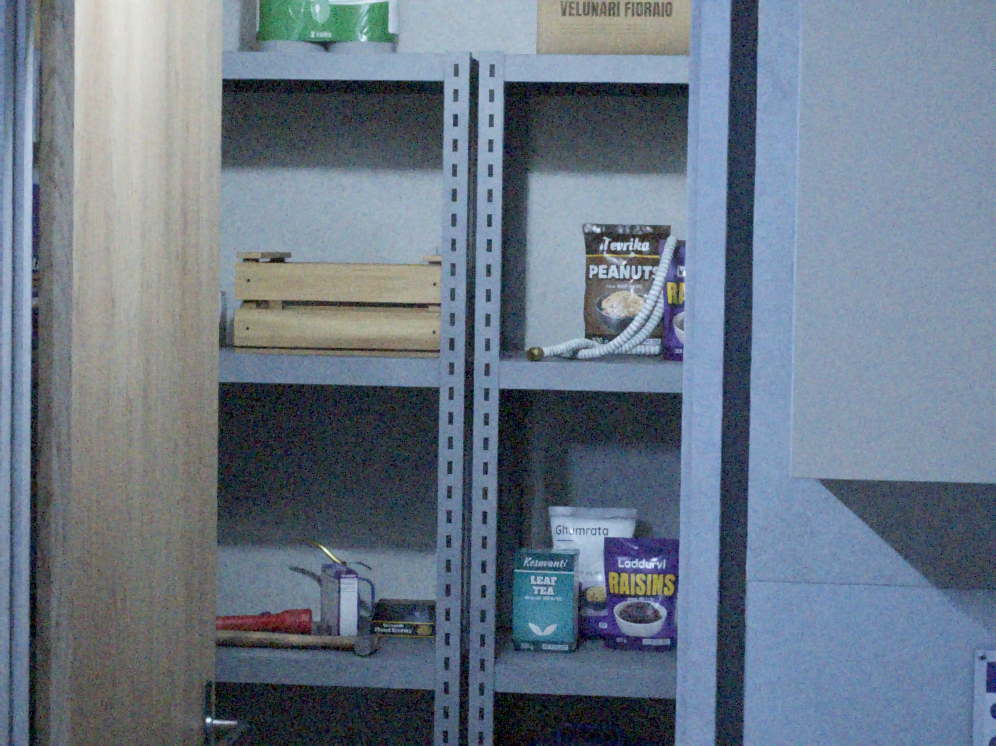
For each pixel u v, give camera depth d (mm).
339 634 3983
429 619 4101
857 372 2285
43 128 2749
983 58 2258
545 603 3978
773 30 2546
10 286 2676
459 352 3834
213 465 3462
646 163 4182
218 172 3452
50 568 2773
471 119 4211
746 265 2667
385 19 3973
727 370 2675
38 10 3933
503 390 4211
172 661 3251
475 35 4203
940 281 2272
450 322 3833
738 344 2672
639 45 3836
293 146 4247
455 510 3847
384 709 4278
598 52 3844
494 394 3832
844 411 2288
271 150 4252
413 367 3846
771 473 2569
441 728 3867
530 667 3852
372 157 4233
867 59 2270
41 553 2774
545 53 3853
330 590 4029
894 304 2278
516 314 4202
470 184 4217
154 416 3127
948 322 2274
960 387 2275
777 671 2573
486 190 3817
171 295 3201
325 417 4264
